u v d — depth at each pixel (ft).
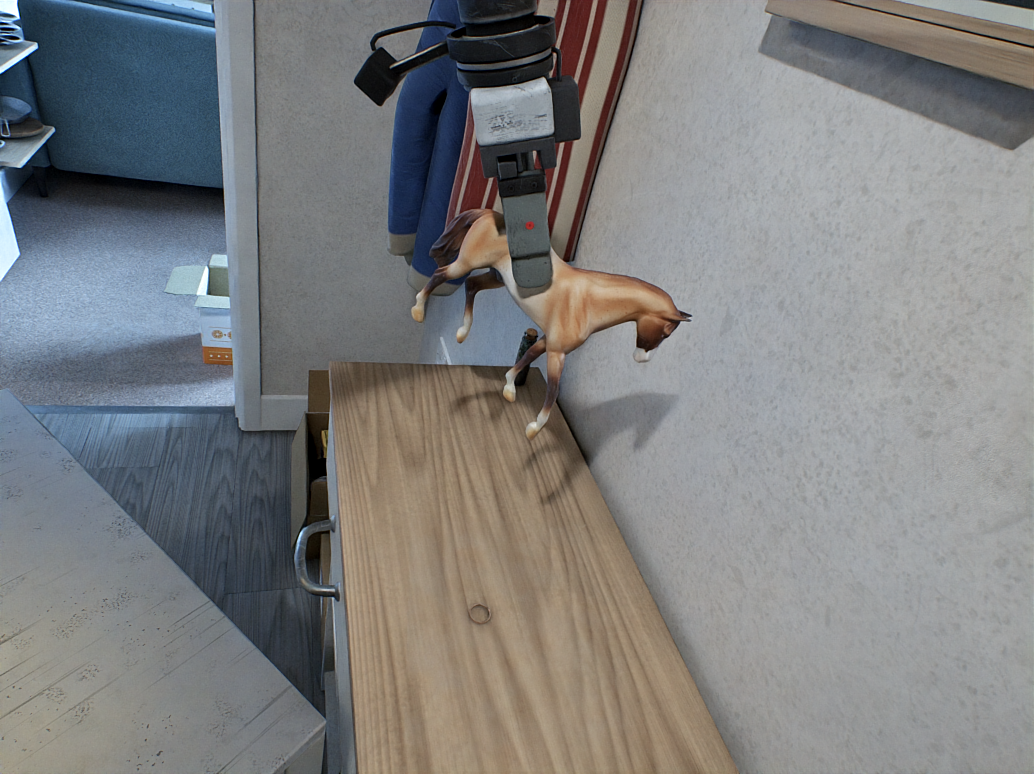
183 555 4.879
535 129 1.277
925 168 1.268
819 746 1.501
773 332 1.660
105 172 8.699
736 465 1.791
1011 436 1.111
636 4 2.252
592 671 1.819
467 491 2.282
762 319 1.699
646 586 2.116
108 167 8.649
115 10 7.755
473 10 1.219
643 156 2.283
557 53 1.330
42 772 1.277
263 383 5.872
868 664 1.378
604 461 2.535
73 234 8.221
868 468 1.384
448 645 1.783
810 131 1.550
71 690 1.408
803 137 1.571
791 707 1.586
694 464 1.975
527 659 1.803
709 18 1.931
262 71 4.294
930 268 1.256
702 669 1.925
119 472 5.368
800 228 1.577
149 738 1.368
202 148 8.795
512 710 1.675
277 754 1.399
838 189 1.469
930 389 1.253
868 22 1.294
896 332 1.324
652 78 2.232
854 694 1.411
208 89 8.380
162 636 1.548
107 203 9.092
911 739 1.282
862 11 1.308
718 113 1.885
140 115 8.362
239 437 6.006
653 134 2.222
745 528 1.752
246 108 4.362
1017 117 1.108
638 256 2.307
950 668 1.208
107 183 9.593
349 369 2.703
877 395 1.365
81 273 7.565
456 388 2.767
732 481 1.806
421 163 3.709
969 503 1.178
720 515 1.854
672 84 2.114
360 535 2.019
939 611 1.230
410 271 4.156
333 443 2.401
